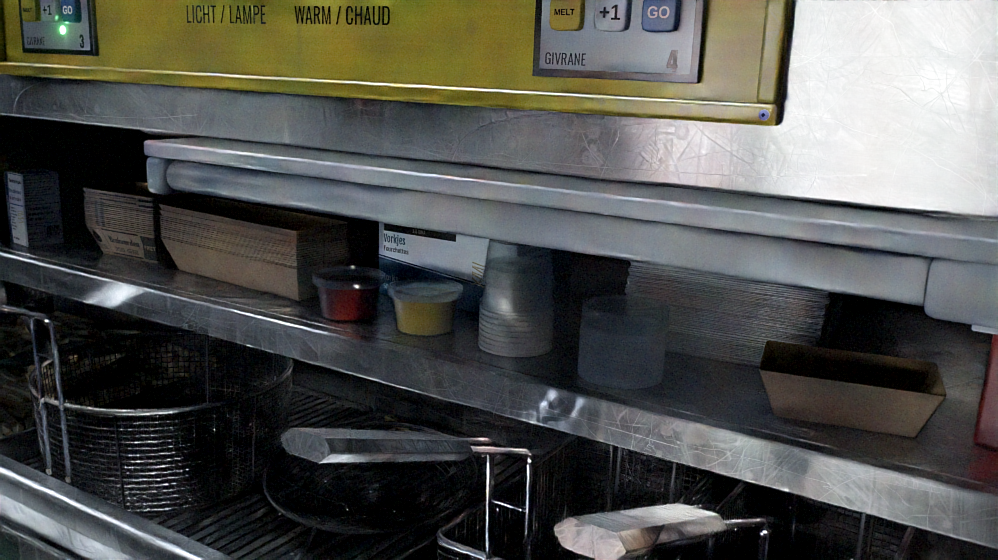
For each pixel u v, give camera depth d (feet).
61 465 3.310
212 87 2.381
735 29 1.657
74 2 2.598
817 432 1.972
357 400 4.466
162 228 3.168
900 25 1.524
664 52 1.719
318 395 4.536
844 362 2.168
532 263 2.433
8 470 3.328
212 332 2.812
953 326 2.851
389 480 3.525
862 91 1.574
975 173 1.505
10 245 3.509
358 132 2.189
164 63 2.493
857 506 1.841
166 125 2.555
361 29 2.112
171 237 3.150
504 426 4.015
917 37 1.514
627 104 1.771
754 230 1.547
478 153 2.017
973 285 1.382
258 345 2.711
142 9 2.501
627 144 1.825
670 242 1.646
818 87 1.611
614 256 1.727
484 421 4.070
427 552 2.972
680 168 1.774
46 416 3.261
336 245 2.910
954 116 1.506
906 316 2.950
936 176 1.537
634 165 1.825
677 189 1.786
